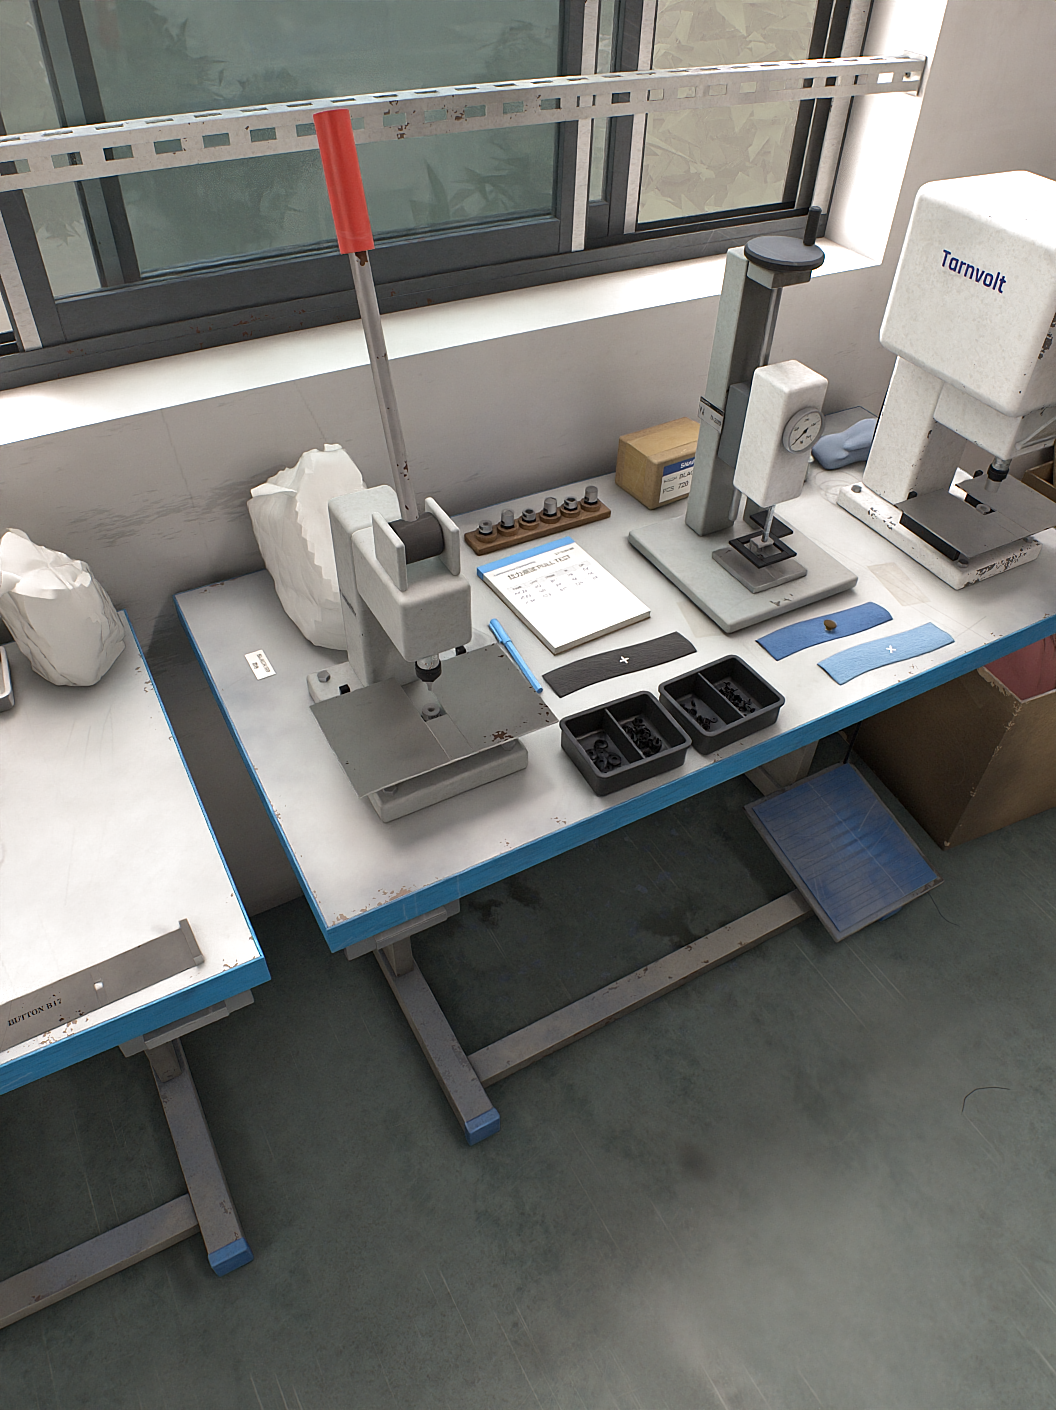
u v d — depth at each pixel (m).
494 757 1.013
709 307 1.411
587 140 1.303
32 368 1.131
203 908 0.901
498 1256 1.372
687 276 1.451
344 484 1.110
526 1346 1.290
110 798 0.992
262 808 1.610
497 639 1.193
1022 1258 1.381
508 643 1.175
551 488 1.482
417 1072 1.570
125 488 1.144
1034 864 1.911
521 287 1.390
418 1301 1.326
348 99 1.030
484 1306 1.324
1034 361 1.069
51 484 1.096
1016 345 1.076
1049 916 1.822
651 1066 1.589
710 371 1.186
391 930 0.962
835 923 1.703
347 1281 1.341
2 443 1.041
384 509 0.945
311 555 1.080
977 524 1.279
